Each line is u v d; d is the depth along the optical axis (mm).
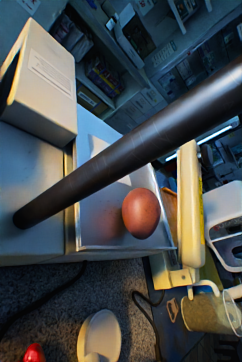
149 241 311
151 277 445
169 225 568
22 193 188
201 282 470
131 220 244
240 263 886
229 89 70
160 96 1925
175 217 636
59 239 200
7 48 1253
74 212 232
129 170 105
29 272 241
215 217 853
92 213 233
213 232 856
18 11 1092
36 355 186
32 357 184
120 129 2274
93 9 1212
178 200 485
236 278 988
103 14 1396
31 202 154
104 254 250
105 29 1239
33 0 1058
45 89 231
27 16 1120
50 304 245
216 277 827
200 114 78
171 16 1536
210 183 4406
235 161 3799
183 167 484
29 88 209
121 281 364
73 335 251
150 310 394
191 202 442
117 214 273
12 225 168
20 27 1163
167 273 419
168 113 84
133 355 313
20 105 194
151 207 245
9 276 222
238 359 2170
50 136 241
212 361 2229
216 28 1429
